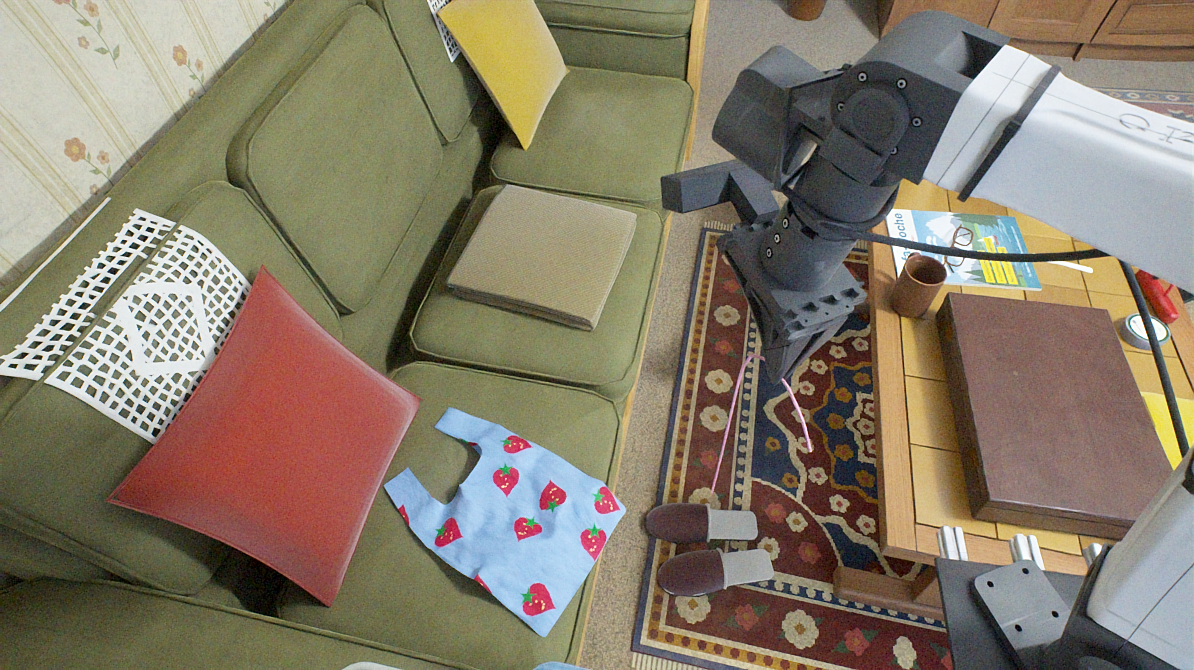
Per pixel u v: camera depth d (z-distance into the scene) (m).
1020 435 1.130
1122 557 0.474
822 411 1.850
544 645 1.097
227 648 0.920
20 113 0.979
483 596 1.139
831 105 0.393
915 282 1.302
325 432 1.096
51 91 1.012
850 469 1.746
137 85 1.140
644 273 1.598
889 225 1.525
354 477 1.143
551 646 1.099
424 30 1.633
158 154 1.100
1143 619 0.474
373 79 1.446
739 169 0.547
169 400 1.001
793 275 0.493
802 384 1.903
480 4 1.707
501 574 1.130
